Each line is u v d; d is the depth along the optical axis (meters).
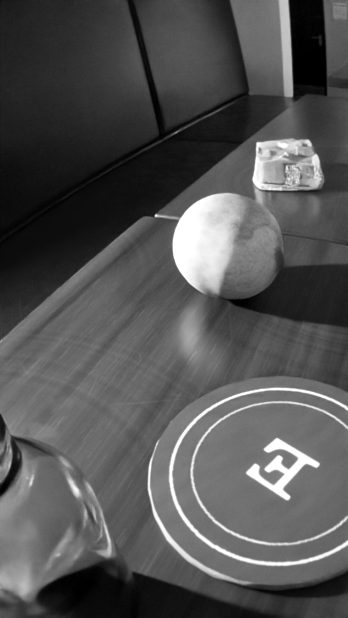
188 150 1.664
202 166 1.489
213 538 0.130
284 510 0.135
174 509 0.141
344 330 0.217
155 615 0.112
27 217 1.247
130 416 0.185
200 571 0.125
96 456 0.168
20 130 1.163
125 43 1.542
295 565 0.118
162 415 0.184
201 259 0.218
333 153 0.460
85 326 0.239
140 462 0.165
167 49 1.810
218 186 0.390
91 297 0.261
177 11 1.854
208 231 0.215
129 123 1.625
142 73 1.667
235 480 0.148
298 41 6.116
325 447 0.155
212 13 2.193
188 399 0.190
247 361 0.206
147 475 0.159
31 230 1.180
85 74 1.368
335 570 0.113
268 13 2.512
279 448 0.158
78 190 1.425
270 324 0.226
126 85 1.580
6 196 1.156
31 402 0.195
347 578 0.114
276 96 2.668
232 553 0.125
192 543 0.129
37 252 1.069
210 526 0.134
